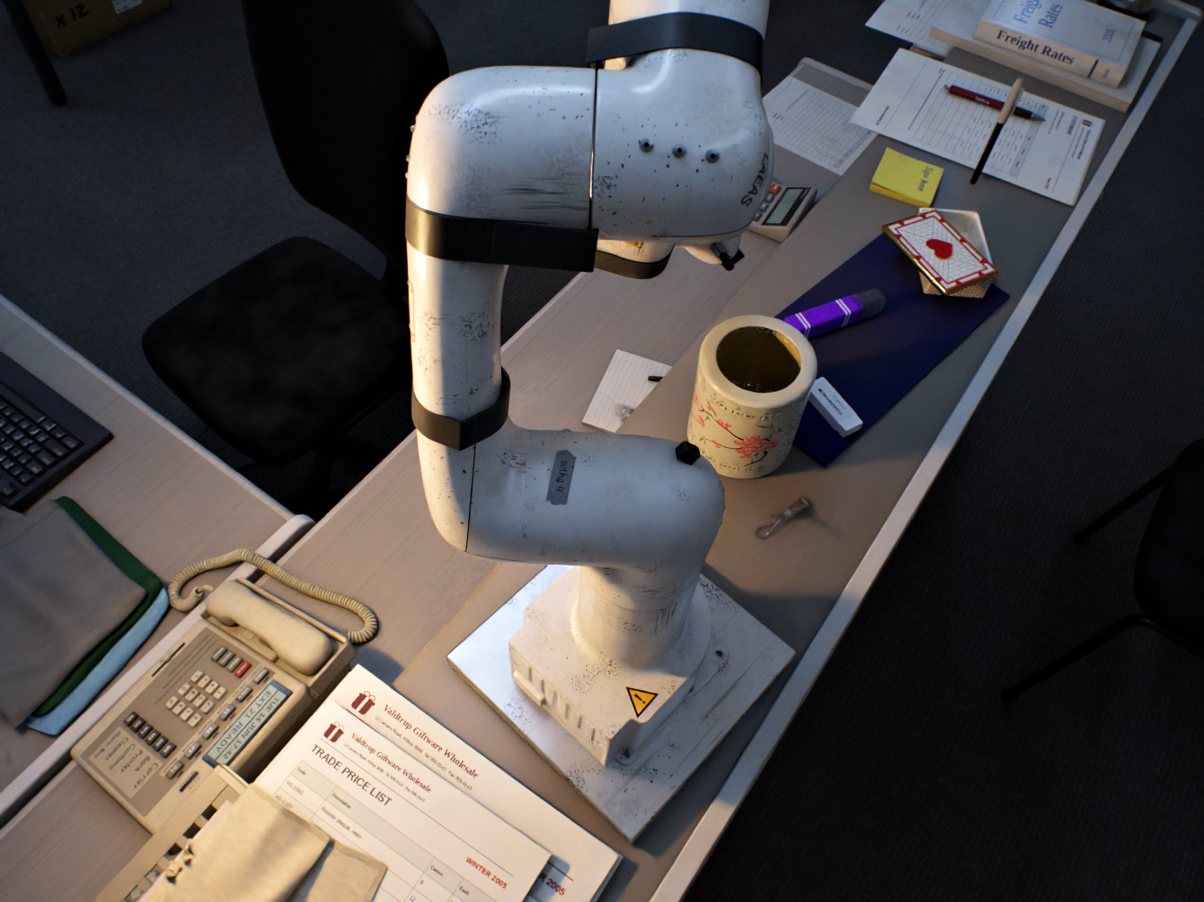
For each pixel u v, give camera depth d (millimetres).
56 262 2453
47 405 1302
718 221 425
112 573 1144
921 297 1008
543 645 667
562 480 504
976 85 1250
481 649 742
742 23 412
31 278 2416
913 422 913
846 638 1938
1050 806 1754
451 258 427
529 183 410
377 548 1186
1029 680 1794
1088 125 1211
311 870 636
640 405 911
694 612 687
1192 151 2980
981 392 932
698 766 697
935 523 2110
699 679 731
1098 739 1834
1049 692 1888
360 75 1415
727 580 804
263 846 637
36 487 1217
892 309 995
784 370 857
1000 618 1980
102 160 2698
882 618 1968
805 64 1856
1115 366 2415
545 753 697
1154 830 1735
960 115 1207
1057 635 1962
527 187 411
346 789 670
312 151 1629
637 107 404
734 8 411
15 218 2544
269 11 1469
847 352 956
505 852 650
